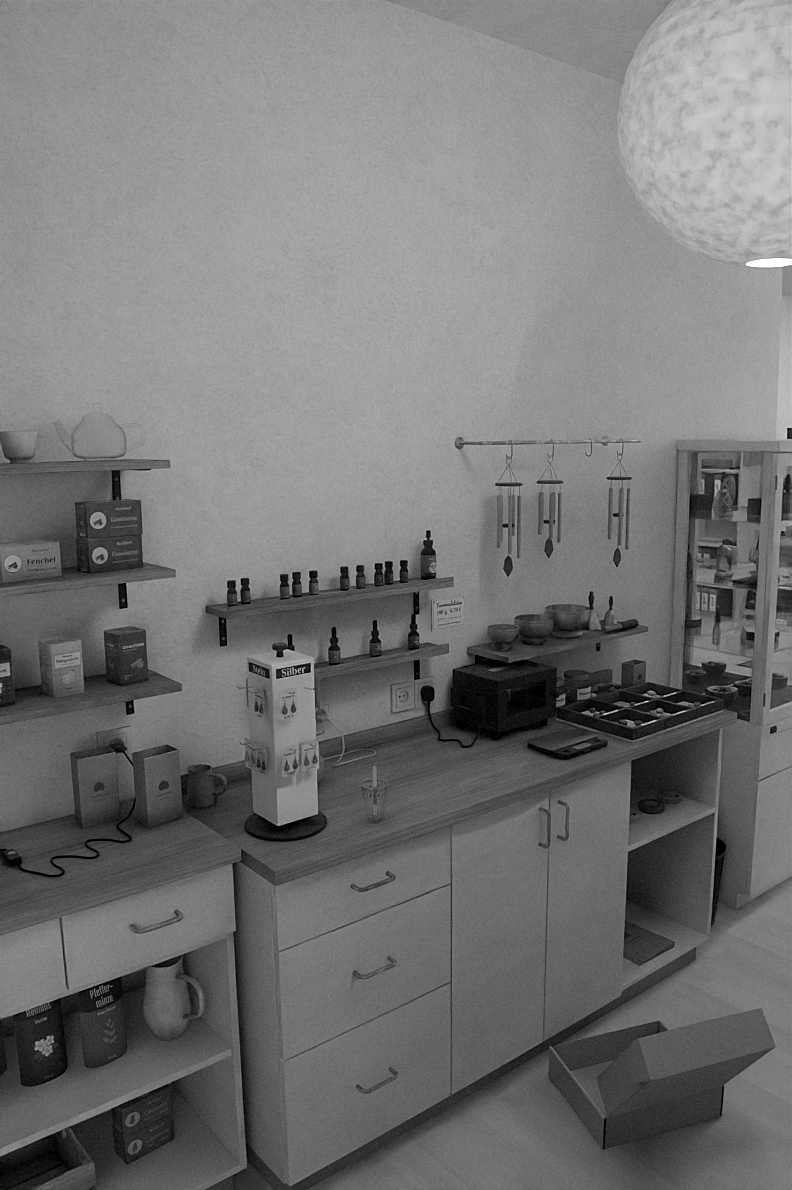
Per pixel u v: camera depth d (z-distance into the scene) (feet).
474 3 8.160
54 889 5.980
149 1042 7.002
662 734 9.177
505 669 9.342
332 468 8.375
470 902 7.751
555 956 8.564
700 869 10.326
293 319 7.934
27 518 6.763
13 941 5.700
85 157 6.678
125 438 6.708
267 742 6.861
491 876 7.872
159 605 7.501
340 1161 7.463
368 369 8.483
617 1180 7.317
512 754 8.671
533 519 10.071
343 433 8.401
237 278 7.560
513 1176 7.389
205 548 7.693
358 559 8.682
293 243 7.839
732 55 4.509
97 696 6.632
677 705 9.690
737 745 11.277
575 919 8.679
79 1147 6.651
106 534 6.693
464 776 8.128
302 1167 6.970
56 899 5.848
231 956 6.802
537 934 8.357
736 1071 7.583
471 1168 7.483
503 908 8.021
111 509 6.694
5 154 6.335
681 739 9.256
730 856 11.521
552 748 8.602
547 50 9.212
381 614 8.933
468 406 9.291
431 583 8.754
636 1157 7.558
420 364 8.848
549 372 9.947
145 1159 7.130
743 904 11.710
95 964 6.065
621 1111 7.564
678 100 4.742
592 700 9.932
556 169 9.645
